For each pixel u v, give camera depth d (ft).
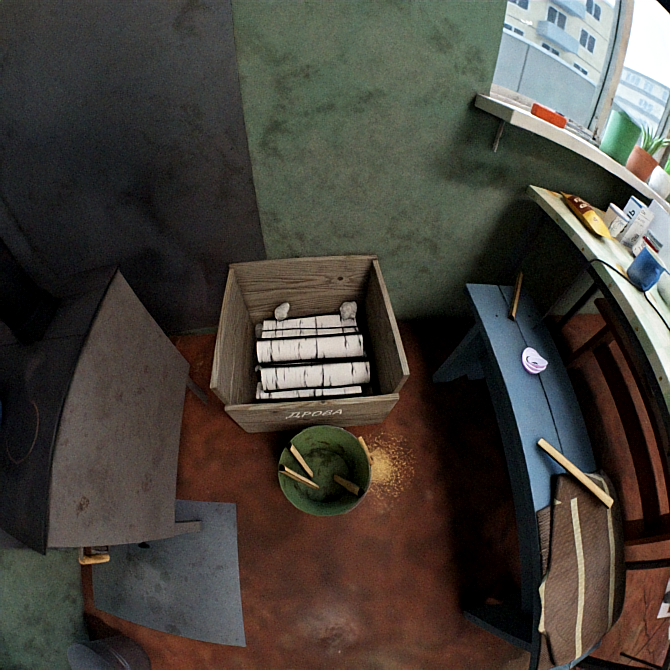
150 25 0.741
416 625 1.821
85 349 1.261
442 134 1.718
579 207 1.566
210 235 2.439
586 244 1.400
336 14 0.930
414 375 3.518
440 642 1.645
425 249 2.831
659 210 1.160
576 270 3.087
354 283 3.150
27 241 1.829
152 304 3.161
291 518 2.570
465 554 2.249
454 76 1.272
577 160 1.642
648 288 1.022
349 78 1.361
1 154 0.940
